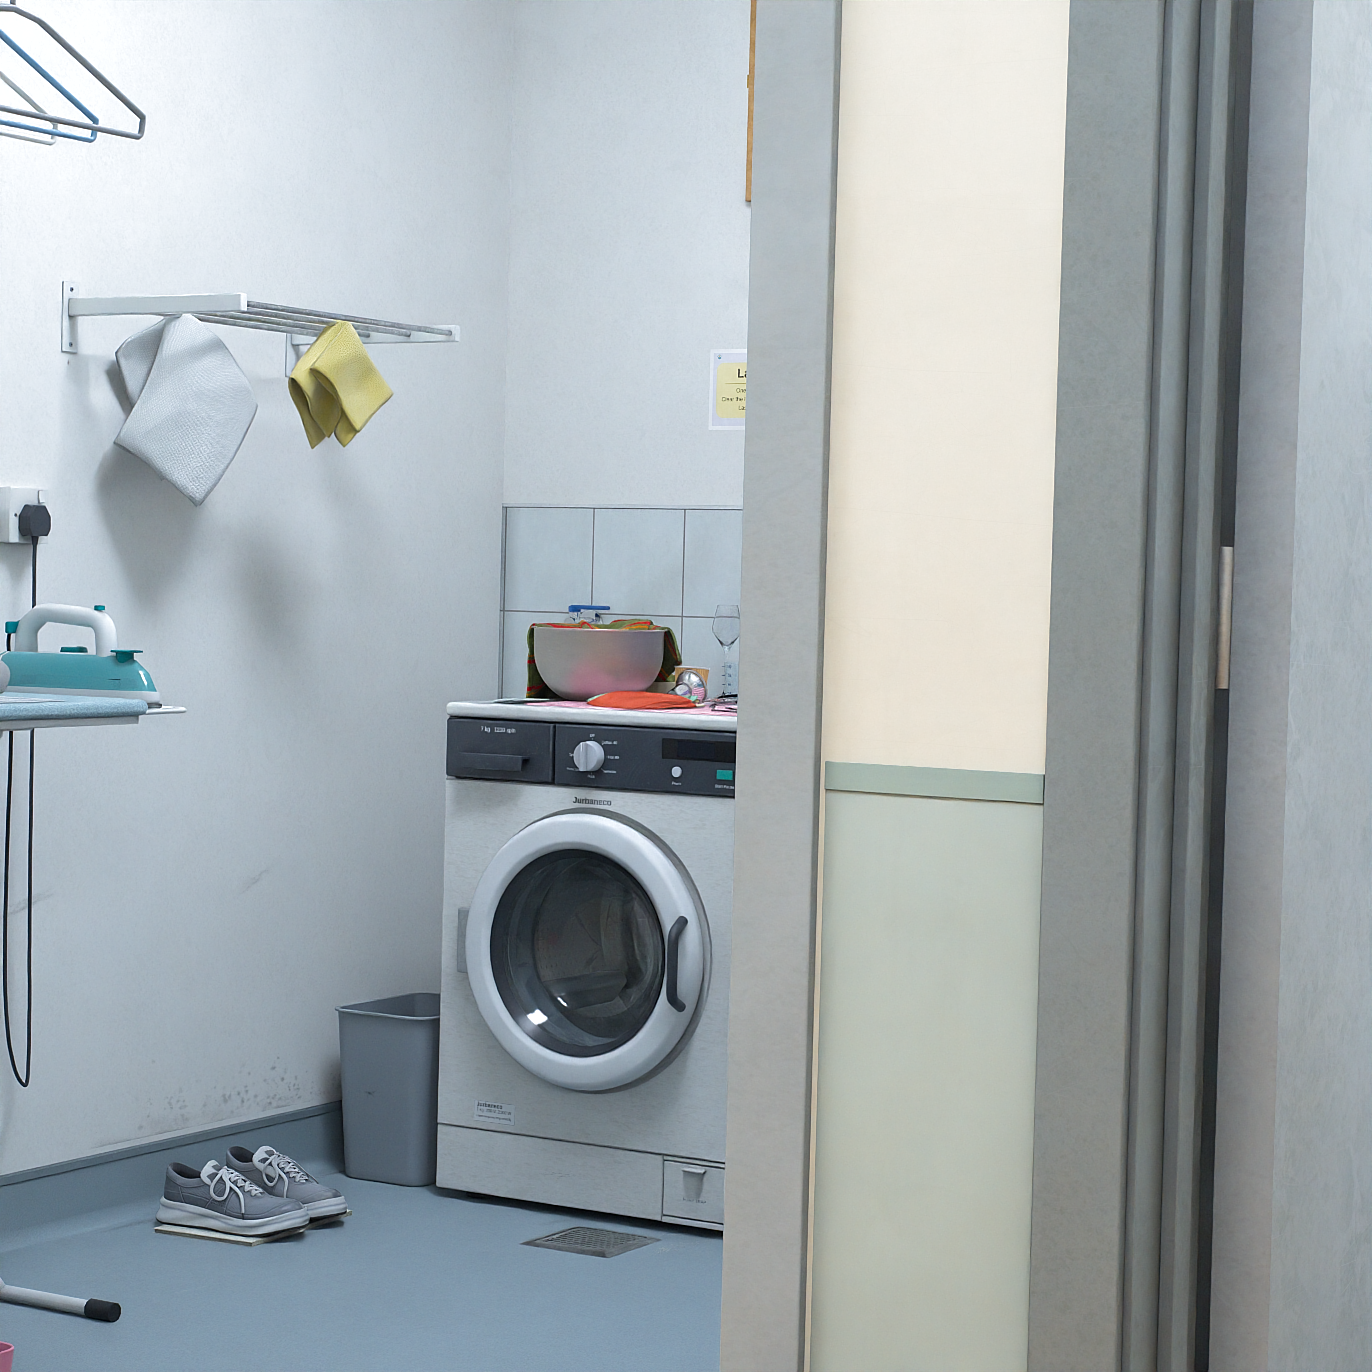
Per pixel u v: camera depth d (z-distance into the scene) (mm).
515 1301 4458
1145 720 2039
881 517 2138
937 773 2116
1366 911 2266
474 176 5700
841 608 2156
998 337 2090
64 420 4769
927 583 2121
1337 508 2182
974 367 2099
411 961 5629
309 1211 4902
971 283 2099
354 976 5480
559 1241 4852
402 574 5555
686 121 5600
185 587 5035
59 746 4790
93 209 4807
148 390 4823
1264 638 2127
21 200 4668
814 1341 2177
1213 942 2436
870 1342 2153
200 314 4776
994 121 2088
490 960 5068
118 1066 4942
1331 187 2145
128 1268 4608
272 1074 5288
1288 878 2132
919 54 2117
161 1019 5028
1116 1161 2043
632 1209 4983
